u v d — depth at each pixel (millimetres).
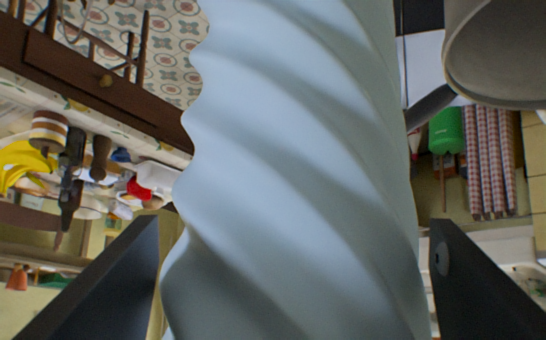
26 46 1341
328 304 102
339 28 138
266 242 107
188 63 2634
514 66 564
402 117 141
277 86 122
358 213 115
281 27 132
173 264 124
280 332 97
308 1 141
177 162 1665
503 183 2313
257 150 116
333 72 127
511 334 76
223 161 121
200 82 2799
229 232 108
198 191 123
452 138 2552
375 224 115
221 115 130
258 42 138
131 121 1565
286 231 109
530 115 2280
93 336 83
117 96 1524
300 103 119
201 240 113
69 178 1432
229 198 117
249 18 139
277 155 117
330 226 105
